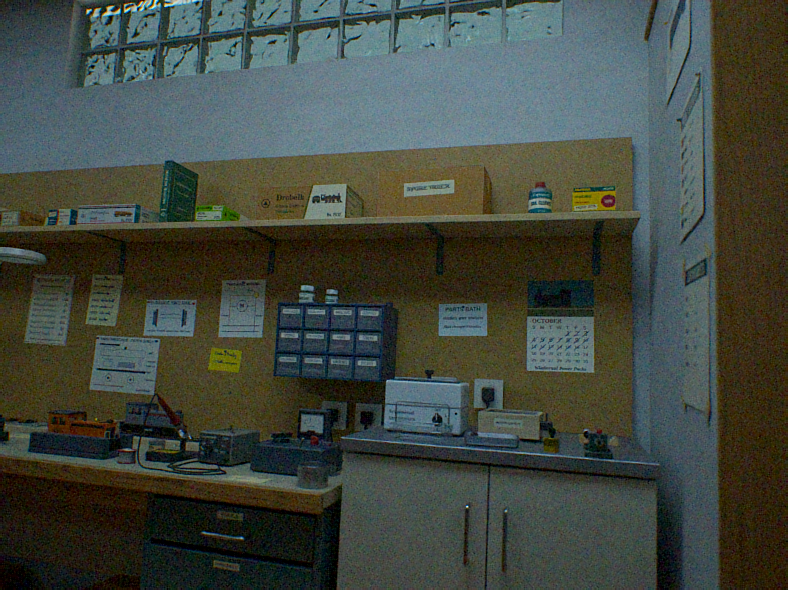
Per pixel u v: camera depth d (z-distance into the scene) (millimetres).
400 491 1312
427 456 1294
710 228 987
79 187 2280
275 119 2108
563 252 1745
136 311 2134
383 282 1888
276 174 2045
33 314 2261
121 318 2148
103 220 2011
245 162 2086
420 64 1979
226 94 2180
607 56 1810
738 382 884
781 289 883
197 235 2000
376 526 1317
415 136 1952
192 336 2056
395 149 1966
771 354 876
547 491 1227
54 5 2480
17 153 2431
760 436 867
